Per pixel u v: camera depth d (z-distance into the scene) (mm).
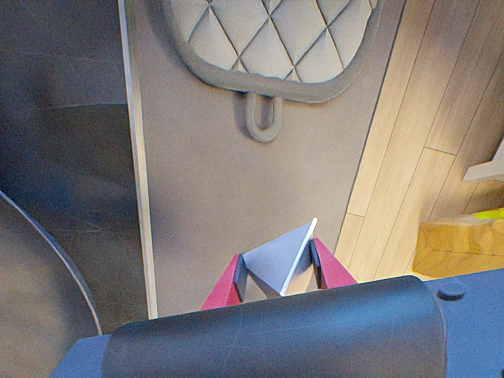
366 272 1068
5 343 243
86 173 177
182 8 135
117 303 228
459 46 728
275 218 197
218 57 145
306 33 139
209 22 137
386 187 908
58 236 198
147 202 190
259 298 232
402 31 712
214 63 147
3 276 210
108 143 168
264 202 191
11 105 158
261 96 160
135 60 151
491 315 55
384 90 775
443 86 772
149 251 207
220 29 138
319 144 173
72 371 72
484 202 936
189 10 135
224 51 143
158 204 191
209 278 221
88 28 142
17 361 255
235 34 139
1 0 136
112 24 141
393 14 143
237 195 189
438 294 63
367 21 139
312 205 193
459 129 825
